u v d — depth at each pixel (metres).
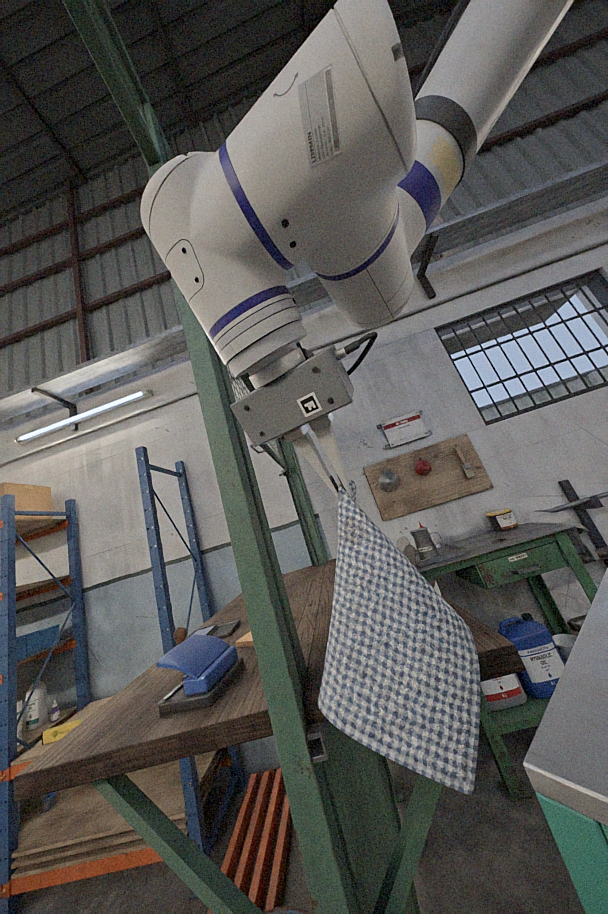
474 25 0.246
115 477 2.087
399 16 3.104
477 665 0.270
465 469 1.652
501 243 2.034
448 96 0.255
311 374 0.274
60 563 1.992
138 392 2.240
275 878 0.978
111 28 0.585
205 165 0.219
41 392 2.027
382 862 0.579
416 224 0.288
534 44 0.252
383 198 0.226
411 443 1.796
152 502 1.496
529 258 1.970
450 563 1.225
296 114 0.177
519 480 1.644
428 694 0.258
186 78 3.019
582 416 1.671
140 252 3.004
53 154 3.142
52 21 2.462
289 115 0.178
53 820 1.312
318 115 0.174
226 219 0.216
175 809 1.161
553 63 2.703
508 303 1.947
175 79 2.998
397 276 0.305
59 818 1.312
